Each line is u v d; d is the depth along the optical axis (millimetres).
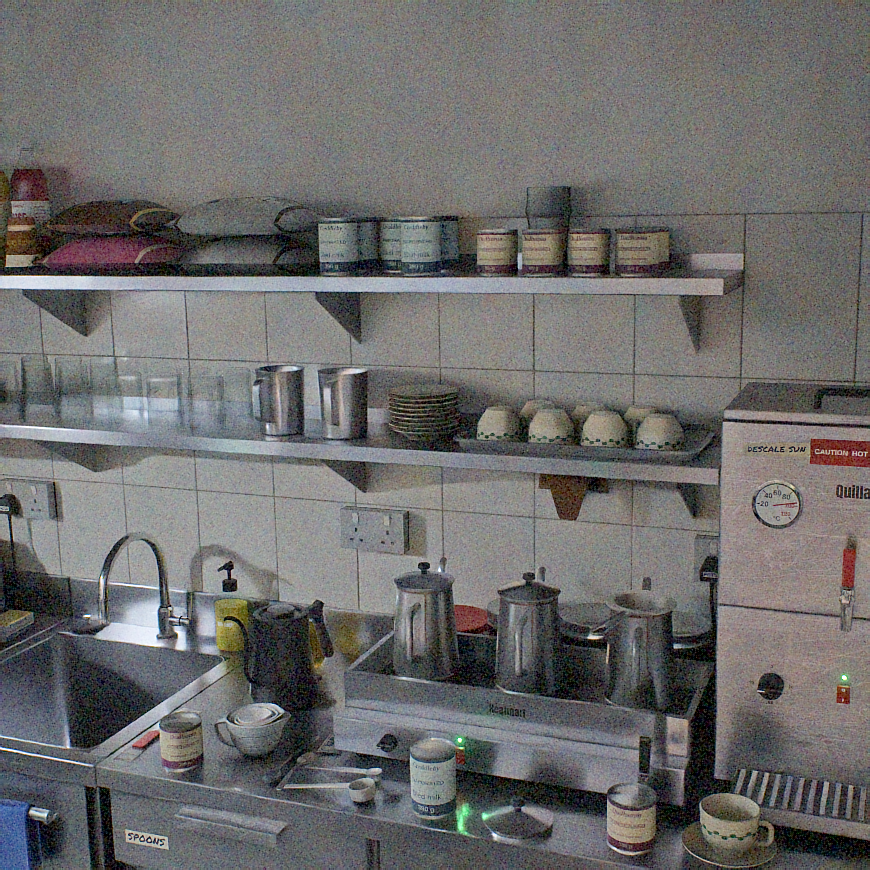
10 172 2733
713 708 2133
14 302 2791
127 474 2762
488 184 2320
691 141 2164
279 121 2460
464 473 2447
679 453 2038
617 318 2270
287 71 2433
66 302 2660
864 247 2085
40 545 2897
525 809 1883
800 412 1816
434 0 2292
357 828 1927
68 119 2649
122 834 2142
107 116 2610
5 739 2221
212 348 2614
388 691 2097
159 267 2429
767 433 1836
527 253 2100
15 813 2147
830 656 1864
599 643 2233
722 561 1899
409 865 1952
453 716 2058
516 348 2356
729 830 1729
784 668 1894
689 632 2193
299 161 2460
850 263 2099
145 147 2589
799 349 2157
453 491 2463
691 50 2136
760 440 1842
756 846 1783
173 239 2600
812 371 2156
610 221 2241
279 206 2292
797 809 1812
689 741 1909
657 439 2070
